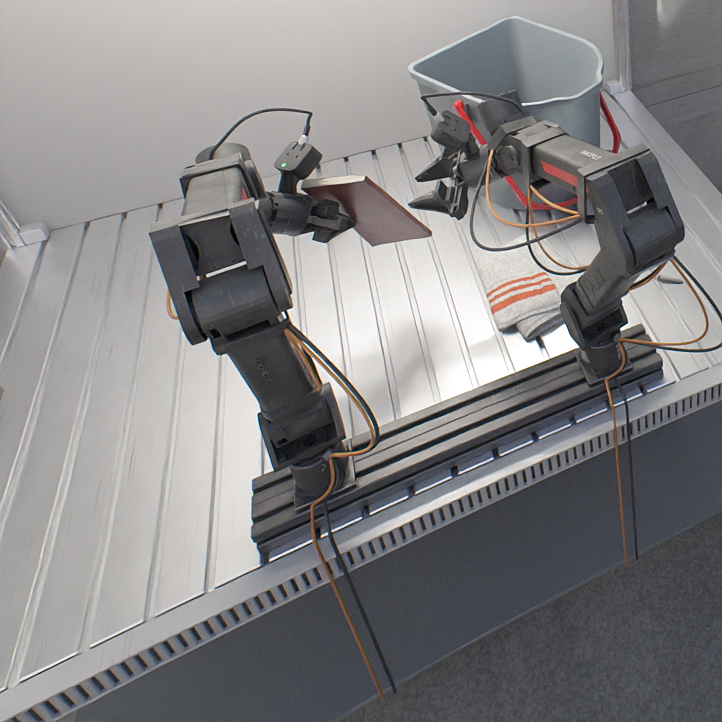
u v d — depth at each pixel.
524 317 1.224
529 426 1.068
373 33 1.544
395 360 1.194
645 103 2.190
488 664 1.533
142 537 0.998
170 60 1.421
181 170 1.533
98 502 1.041
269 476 1.005
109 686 0.908
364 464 1.009
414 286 1.324
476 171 1.083
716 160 2.440
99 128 1.436
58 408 1.164
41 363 1.235
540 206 1.425
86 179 1.474
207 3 1.396
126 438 1.128
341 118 1.610
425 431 1.042
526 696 1.489
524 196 1.404
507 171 1.084
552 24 1.702
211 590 0.952
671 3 2.045
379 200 1.107
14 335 1.298
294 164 1.058
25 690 0.883
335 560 0.969
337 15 1.497
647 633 1.560
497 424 1.045
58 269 1.408
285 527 0.961
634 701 1.475
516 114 1.058
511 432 1.061
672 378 1.142
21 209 1.458
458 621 1.377
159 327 1.279
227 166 0.913
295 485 0.986
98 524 1.017
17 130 1.388
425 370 1.175
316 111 1.580
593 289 0.972
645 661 1.523
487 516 1.521
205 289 0.732
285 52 1.494
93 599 0.955
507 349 1.201
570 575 1.425
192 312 0.729
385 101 1.631
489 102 1.056
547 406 1.064
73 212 1.496
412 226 1.171
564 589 1.407
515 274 1.283
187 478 1.057
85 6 1.329
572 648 1.545
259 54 1.477
